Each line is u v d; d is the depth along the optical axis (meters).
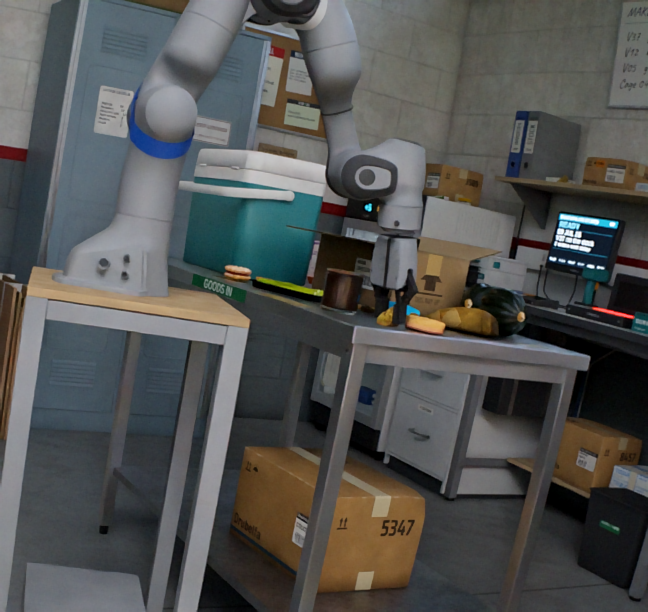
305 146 4.856
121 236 1.761
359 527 2.221
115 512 3.246
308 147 4.864
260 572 2.293
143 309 1.649
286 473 2.333
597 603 3.060
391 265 1.893
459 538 3.571
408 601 2.248
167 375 4.337
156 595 2.131
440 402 4.168
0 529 1.695
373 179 1.827
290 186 2.573
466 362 1.990
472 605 2.279
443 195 4.581
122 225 1.765
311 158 4.885
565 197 4.363
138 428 4.350
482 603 2.302
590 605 3.033
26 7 4.146
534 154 4.167
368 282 2.343
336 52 1.761
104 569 2.737
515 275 4.248
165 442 4.293
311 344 2.009
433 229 4.410
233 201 2.589
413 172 1.838
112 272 1.762
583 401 4.191
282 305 2.075
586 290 3.749
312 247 2.659
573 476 3.820
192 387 2.047
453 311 2.097
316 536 1.924
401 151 1.832
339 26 1.752
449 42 5.058
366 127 4.971
